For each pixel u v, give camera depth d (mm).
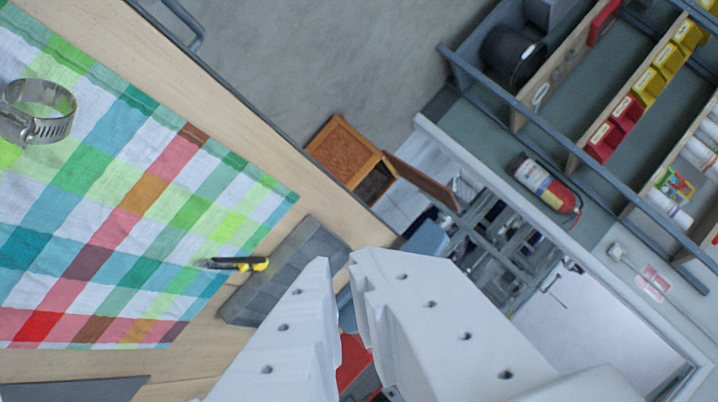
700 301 2651
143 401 725
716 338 2590
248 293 705
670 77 2744
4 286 383
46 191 359
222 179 516
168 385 752
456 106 3201
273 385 78
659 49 2535
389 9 2269
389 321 93
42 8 272
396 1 2265
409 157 3631
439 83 3176
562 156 2993
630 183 2870
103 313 511
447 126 3190
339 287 1039
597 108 2996
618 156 2915
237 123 477
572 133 3004
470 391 71
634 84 2551
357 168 2427
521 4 2935
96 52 320
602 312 13970
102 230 432
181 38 1564
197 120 435
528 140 3020
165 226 496
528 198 2993
